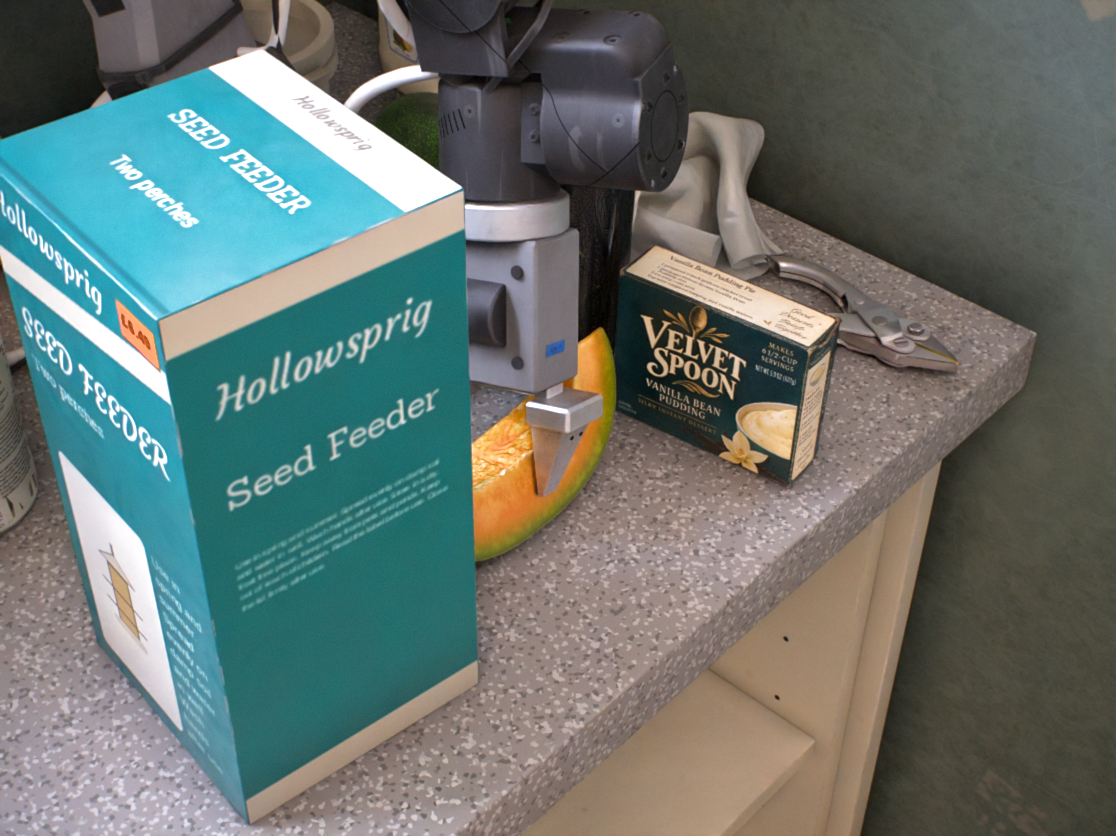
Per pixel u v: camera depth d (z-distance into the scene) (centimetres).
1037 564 106.6
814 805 124.9
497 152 73.3
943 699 119.4
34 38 106.4
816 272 96.2
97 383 58.4
